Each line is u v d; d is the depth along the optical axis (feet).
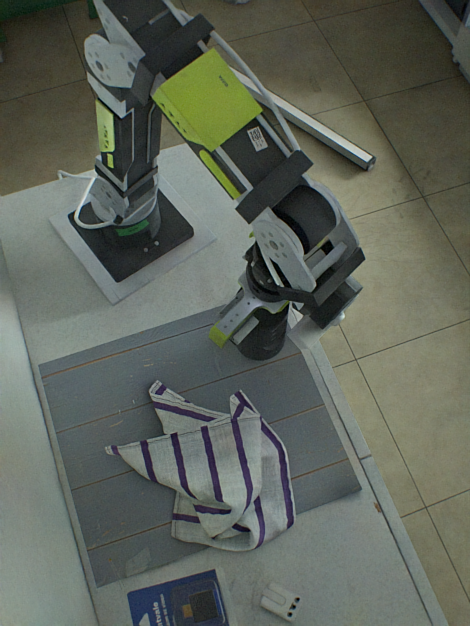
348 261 2.176
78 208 3.327
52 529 2.390
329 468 2.858
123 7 1.921
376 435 5.964
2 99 7.771
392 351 6.327
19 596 1.707
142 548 2.712
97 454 2.886
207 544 2.695
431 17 8.400
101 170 2.830
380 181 7.216
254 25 8.313
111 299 3.199
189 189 3.523
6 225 3.426
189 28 1.948
